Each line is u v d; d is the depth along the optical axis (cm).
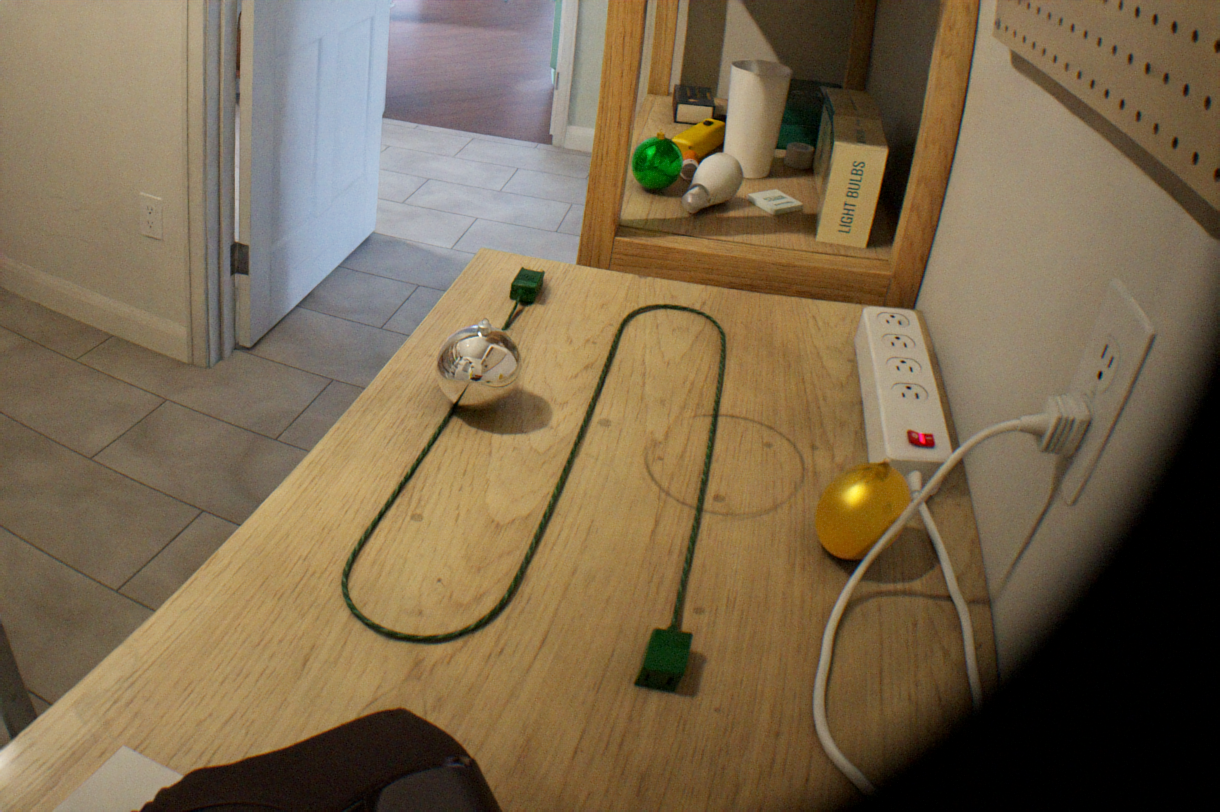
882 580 36.0
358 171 283.1
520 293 77.6
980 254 56.4
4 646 51.7
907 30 100.8
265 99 216.8
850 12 136.5
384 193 340.4
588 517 47.7
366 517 48.7
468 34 653.4
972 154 64.3
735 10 146.5
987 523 36.7
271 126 221.3
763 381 61.6
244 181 214.8
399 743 24.9
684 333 70.9
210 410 193.8
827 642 31.8
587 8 386.8
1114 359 27.4
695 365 65.4
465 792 21.0
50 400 190.6
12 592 124.9
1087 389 29.6
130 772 27.1
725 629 35.6
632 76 85.4
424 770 23.0
